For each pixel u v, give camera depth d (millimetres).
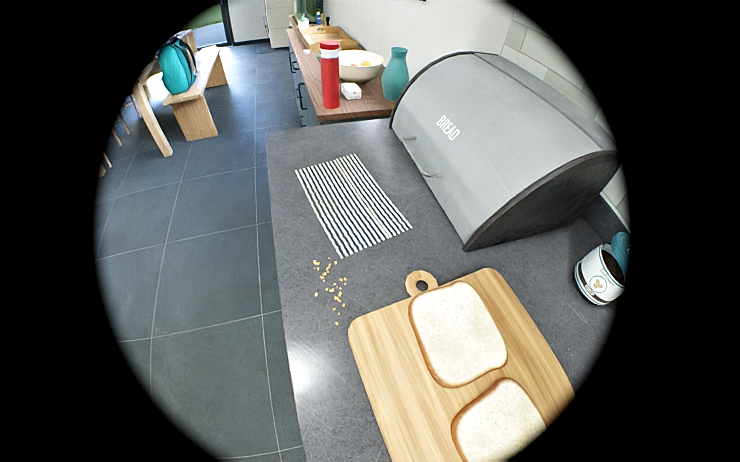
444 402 235
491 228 329
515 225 345
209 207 1593
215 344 1075
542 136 300
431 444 211
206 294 1223
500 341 266
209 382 971
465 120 381
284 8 3409
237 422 888
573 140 282
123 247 1350
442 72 453
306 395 248
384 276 342
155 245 1381
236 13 3656
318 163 489
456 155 383
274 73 3134
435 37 777
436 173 404
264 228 1511
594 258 306
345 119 902
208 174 1798
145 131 2193
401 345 270
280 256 352
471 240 351
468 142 368
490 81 392
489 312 287
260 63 3406
